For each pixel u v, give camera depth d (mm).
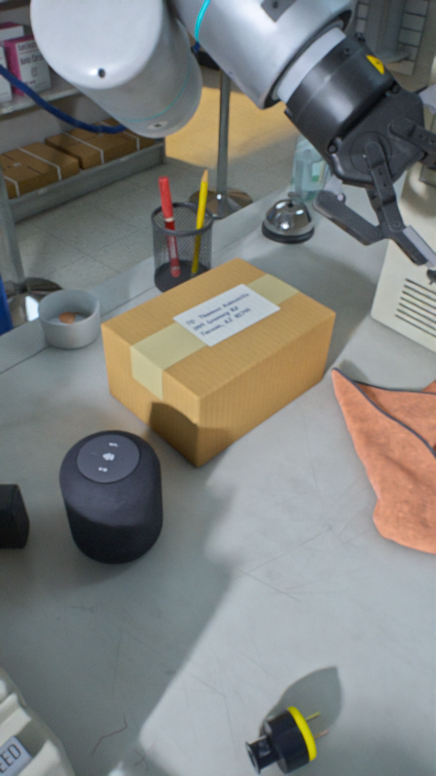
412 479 592
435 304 733
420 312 754
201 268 820
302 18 424
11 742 319
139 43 445
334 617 512
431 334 787
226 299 666
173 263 852
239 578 536
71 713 452
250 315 646
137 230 2801
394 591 531
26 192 2768
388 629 506
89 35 446
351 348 771
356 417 665
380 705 463
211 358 595
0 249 2645
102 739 440
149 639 494
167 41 470
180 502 592
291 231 941
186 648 489
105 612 509
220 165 2853
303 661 485
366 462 619
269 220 951
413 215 699
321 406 694
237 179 3221
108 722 448
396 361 756
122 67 450
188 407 574
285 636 499
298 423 674
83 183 3007
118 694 462
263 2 425
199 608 514
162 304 656
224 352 602
